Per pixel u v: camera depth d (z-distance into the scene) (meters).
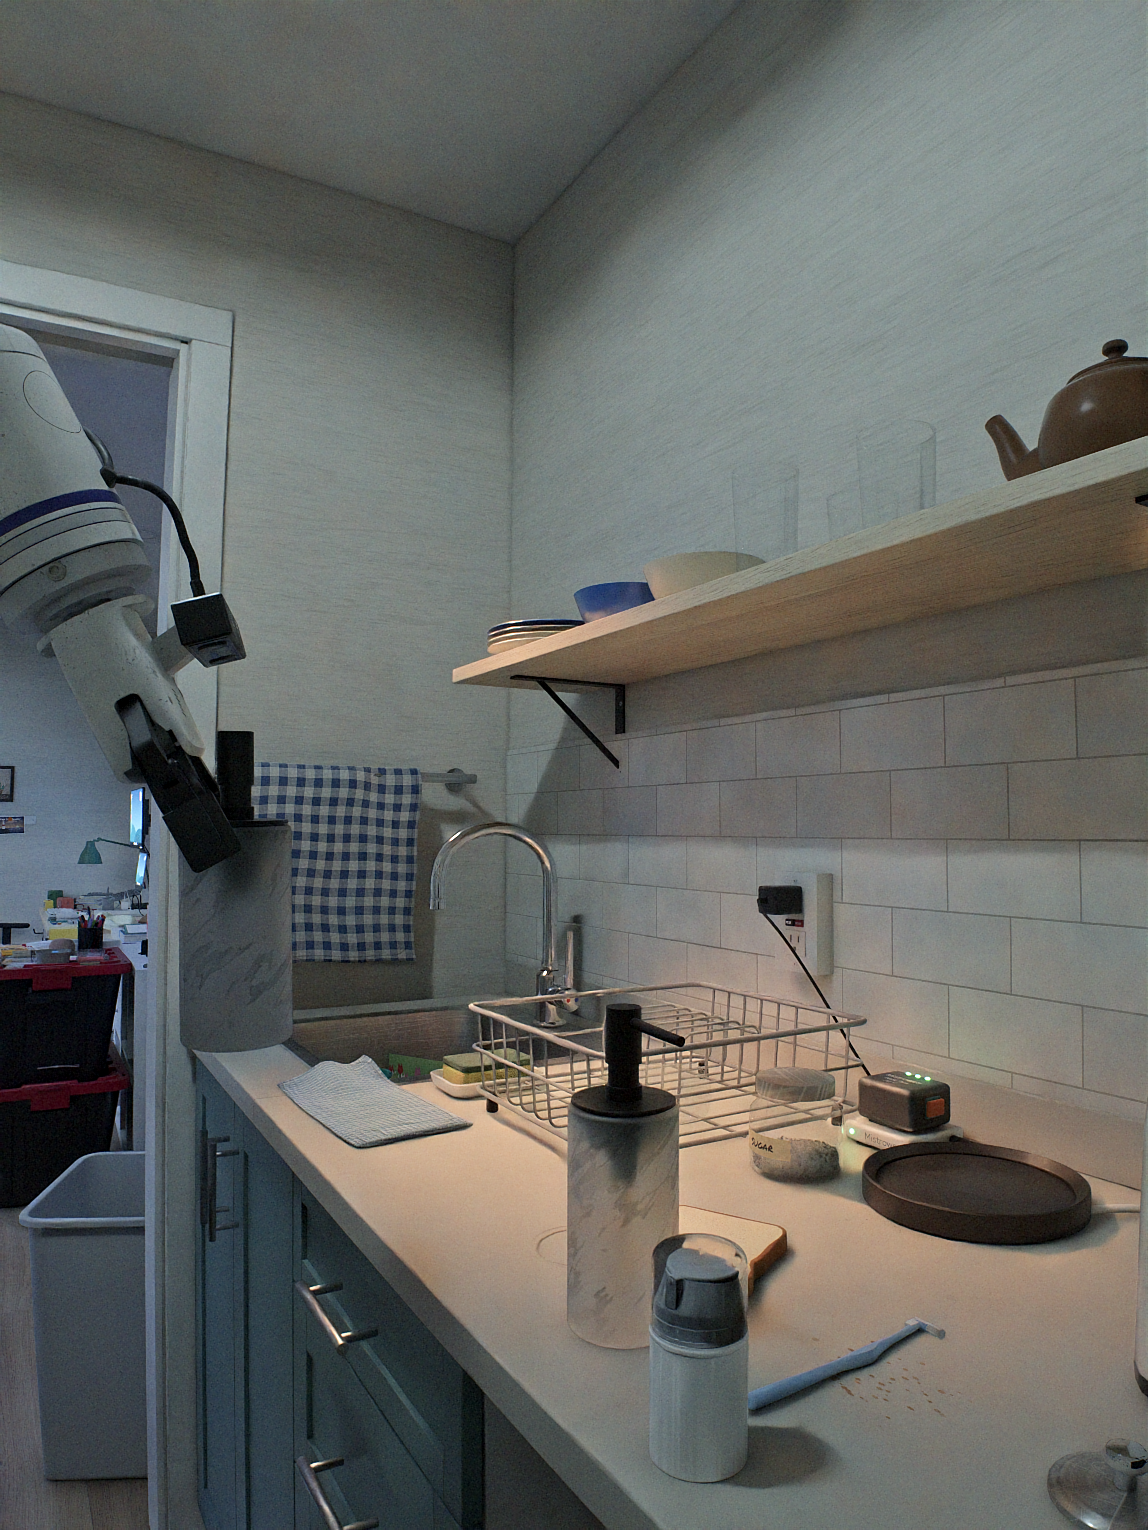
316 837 1.624
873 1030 1.088
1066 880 0.895
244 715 1.662
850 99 1.169
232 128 1.622
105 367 2.499
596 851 1.610
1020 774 0.941
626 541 1.577
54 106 1.548
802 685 1.217
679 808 1.418
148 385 2.610
